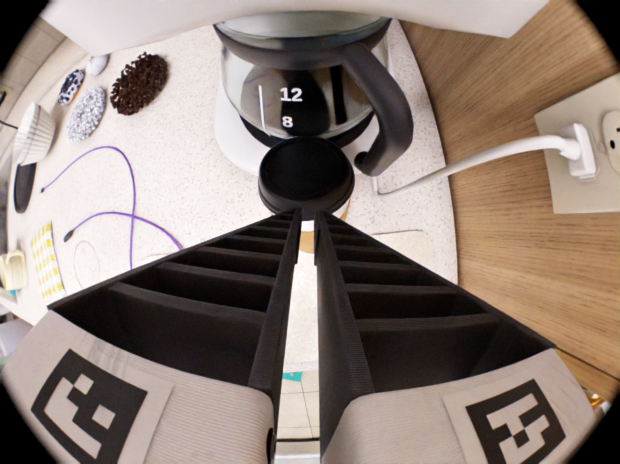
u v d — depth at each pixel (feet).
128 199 0.863
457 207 0.838
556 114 0.275
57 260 0.866
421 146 0.855
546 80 0.272
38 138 0.637
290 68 0.356
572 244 0.304
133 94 0.766
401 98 0.312
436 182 0.856
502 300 0.584
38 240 0.843
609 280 0.174
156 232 0.863
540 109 0.331
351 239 0.262
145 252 0.865
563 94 0.237
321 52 0.312
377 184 0.844
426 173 0.856
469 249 0.781
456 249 0.878
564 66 0.192
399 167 0.856
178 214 0.862
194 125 0.858
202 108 0.857
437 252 0.859
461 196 0.798
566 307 0.308
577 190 0.267
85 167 0.863
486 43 0.418
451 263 0.859
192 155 0.860
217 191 0.861
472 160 0.342
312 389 3.892
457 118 0.714
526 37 0.260
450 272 0.859
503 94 0.447
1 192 0.931
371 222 0.859
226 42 0.320
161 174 0.861
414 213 0.858
